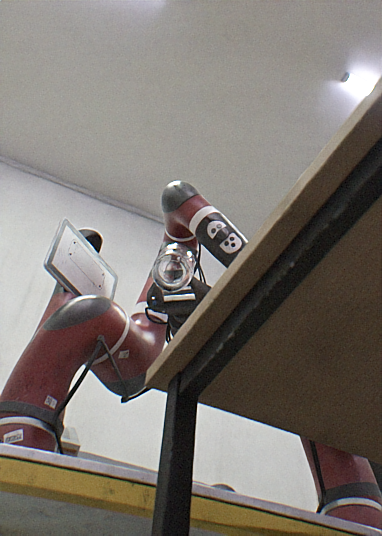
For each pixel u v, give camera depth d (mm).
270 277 765
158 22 3224
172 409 871
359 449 1045
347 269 786
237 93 3486
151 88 3468
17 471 898
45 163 3797
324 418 992
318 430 1013
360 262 778
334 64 3372
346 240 755
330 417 990
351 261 777
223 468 2928
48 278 3238
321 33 3259
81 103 3531
